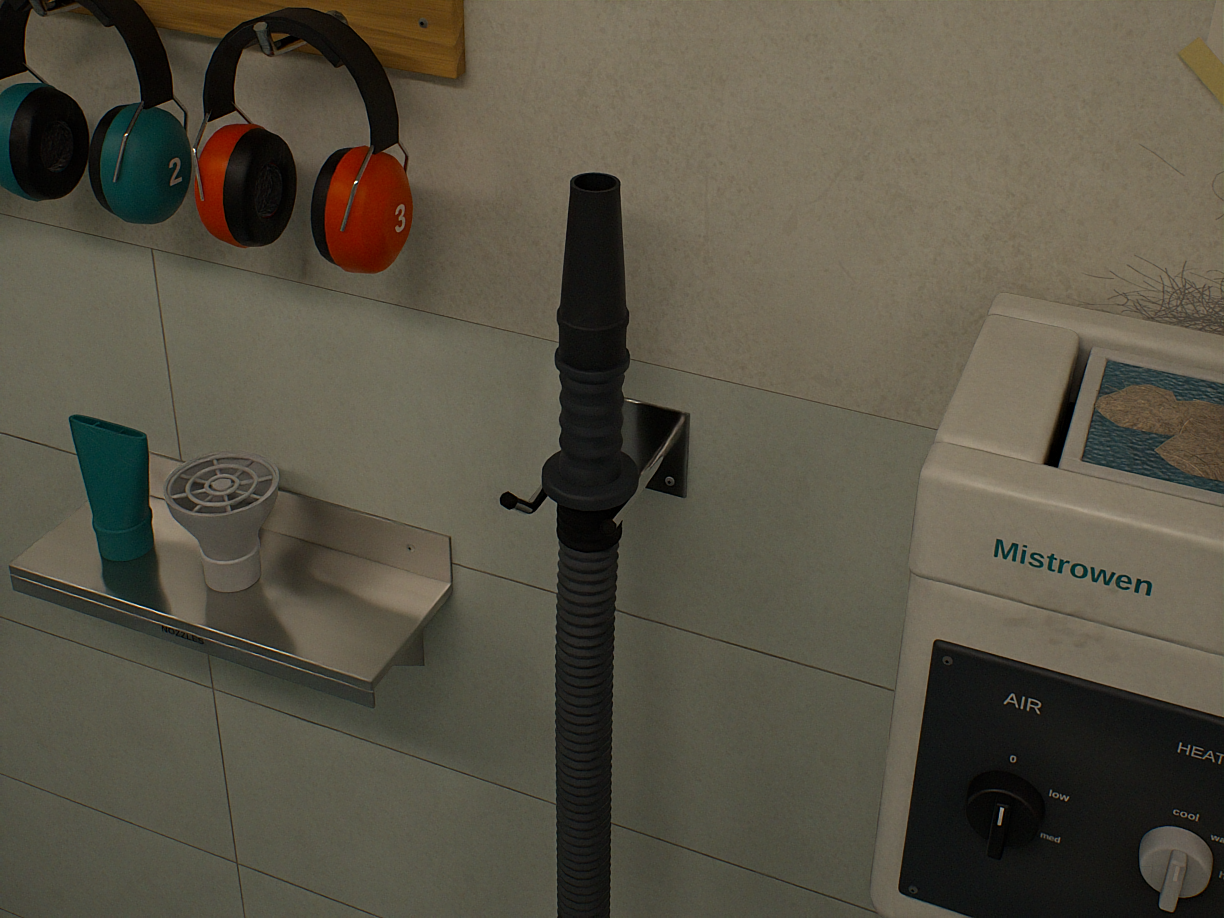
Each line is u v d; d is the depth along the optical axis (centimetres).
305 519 138.6
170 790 165.5
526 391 123.0
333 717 149.8
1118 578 80.5
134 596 132.2
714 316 113.2
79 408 144.5
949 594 85.2
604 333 105.3
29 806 177.7
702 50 104.4
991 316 98.3
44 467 150.2
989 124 98.9
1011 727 86.9
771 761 130.1
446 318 122.9
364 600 132.7
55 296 139.2
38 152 118.0
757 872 136.5
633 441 120.5
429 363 125.6
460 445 128.2
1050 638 83.8
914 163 102.0
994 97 98.0
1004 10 95.4
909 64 99.2
